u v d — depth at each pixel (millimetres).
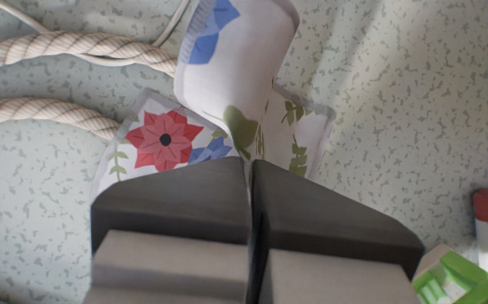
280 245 60
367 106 213
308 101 205
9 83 184
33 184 193
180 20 191
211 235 60
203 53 104
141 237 58
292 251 61
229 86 103
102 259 53
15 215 194
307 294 52
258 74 105
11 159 190
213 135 187
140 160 188
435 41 212
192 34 106
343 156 215
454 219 233
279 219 62
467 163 228
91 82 189
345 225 63
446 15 211
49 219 197
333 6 201
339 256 61
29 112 178
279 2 109
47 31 178
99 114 186
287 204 71
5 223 194
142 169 188
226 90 103
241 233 59
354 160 217
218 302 54
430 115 219
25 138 189
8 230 195
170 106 195
